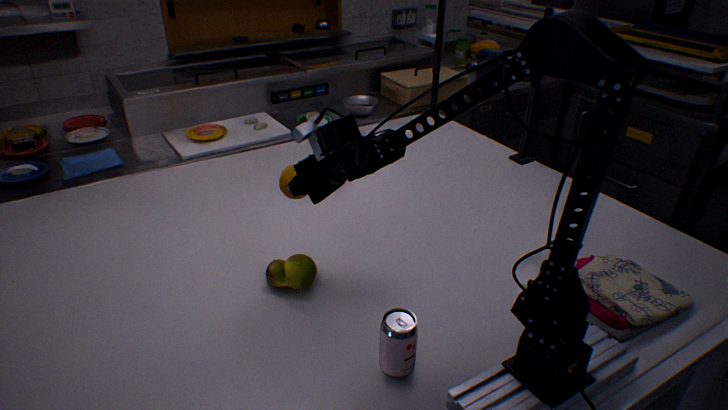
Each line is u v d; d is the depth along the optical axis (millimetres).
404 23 2817
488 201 1475
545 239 1310
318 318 1047
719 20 4531
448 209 1432
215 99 2016
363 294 1114
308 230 1330
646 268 1210
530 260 1231
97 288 1118
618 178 2658
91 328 1013
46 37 1982
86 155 1735
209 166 1644
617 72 584
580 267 1205
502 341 999
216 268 1186
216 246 1262
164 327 1019
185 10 2308
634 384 917
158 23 2177
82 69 2097
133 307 1068
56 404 860
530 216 1406
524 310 807
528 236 1320
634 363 920
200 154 1768
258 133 1919
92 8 2023
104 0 2033
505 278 1169
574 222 754
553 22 609
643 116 2465
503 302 1098
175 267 1187
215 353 962
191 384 899
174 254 1230
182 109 1962
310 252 1246
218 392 885
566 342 794
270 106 2160
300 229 1333
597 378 873
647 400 921
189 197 1469
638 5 3173
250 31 2512
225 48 2275
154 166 1701
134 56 2182
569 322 844
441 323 1040
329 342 990
